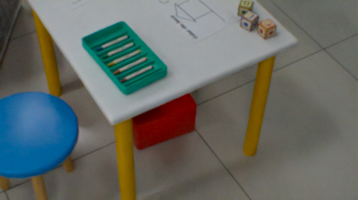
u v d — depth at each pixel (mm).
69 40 1451
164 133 1821
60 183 1744
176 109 1939
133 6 1542
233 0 1568
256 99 1635
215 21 1508
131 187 1569
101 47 1420
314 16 2273
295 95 1998
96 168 1782
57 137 1489
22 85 2000
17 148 1464
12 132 1497
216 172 1783
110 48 1418
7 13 2188
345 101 1985
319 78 2054
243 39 1467
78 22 1495
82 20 1501
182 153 1827
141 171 1779
